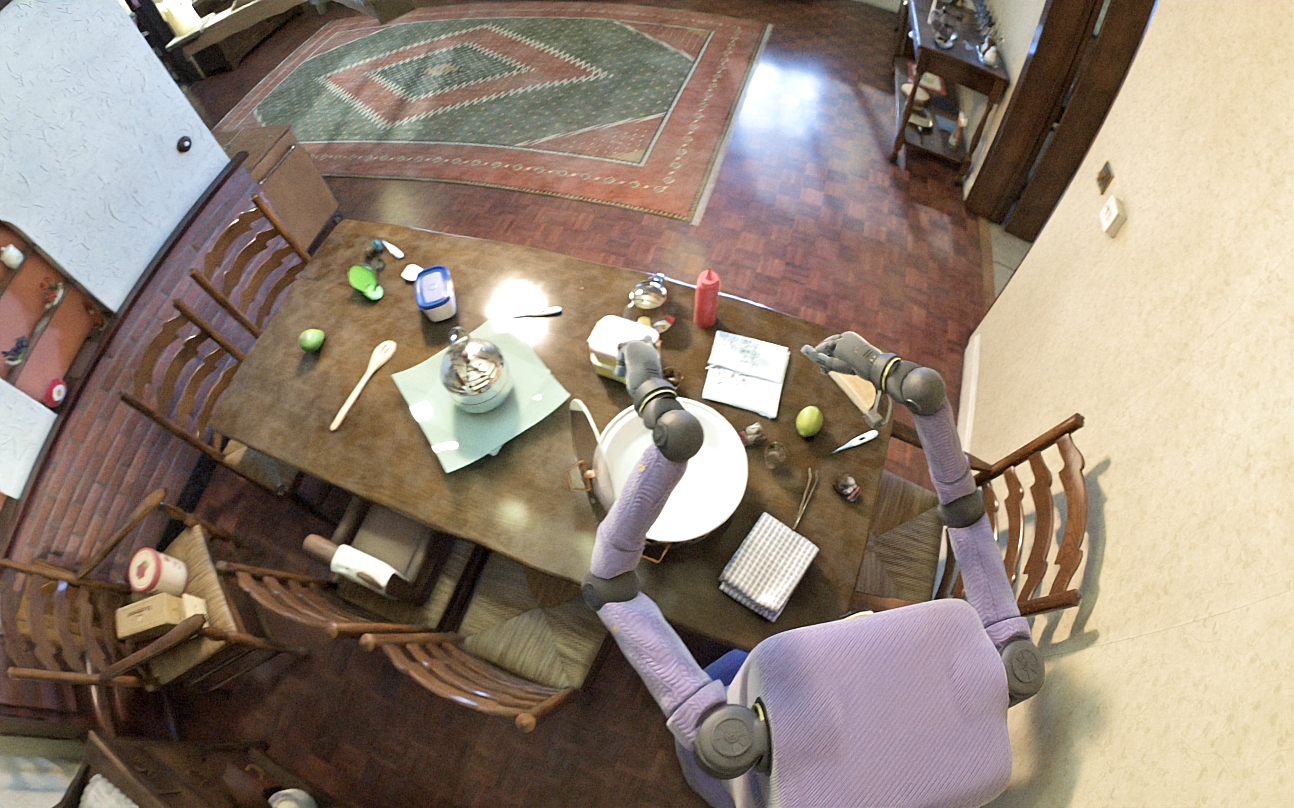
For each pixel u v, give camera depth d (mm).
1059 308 1214
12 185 1086
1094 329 994
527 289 1518
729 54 2948
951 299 2123
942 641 718
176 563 1724
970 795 604
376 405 1473
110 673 1409
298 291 1684
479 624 1553
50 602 1690
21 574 1551
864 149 2502
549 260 1542
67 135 1189
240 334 2332
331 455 1446
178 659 1662
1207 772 336
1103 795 548
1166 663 520
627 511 834
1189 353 589
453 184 2812
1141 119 671
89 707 1631
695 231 2440
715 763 729
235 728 2016
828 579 1142
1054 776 709
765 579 1109
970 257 2180
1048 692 851
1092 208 1004
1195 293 561
